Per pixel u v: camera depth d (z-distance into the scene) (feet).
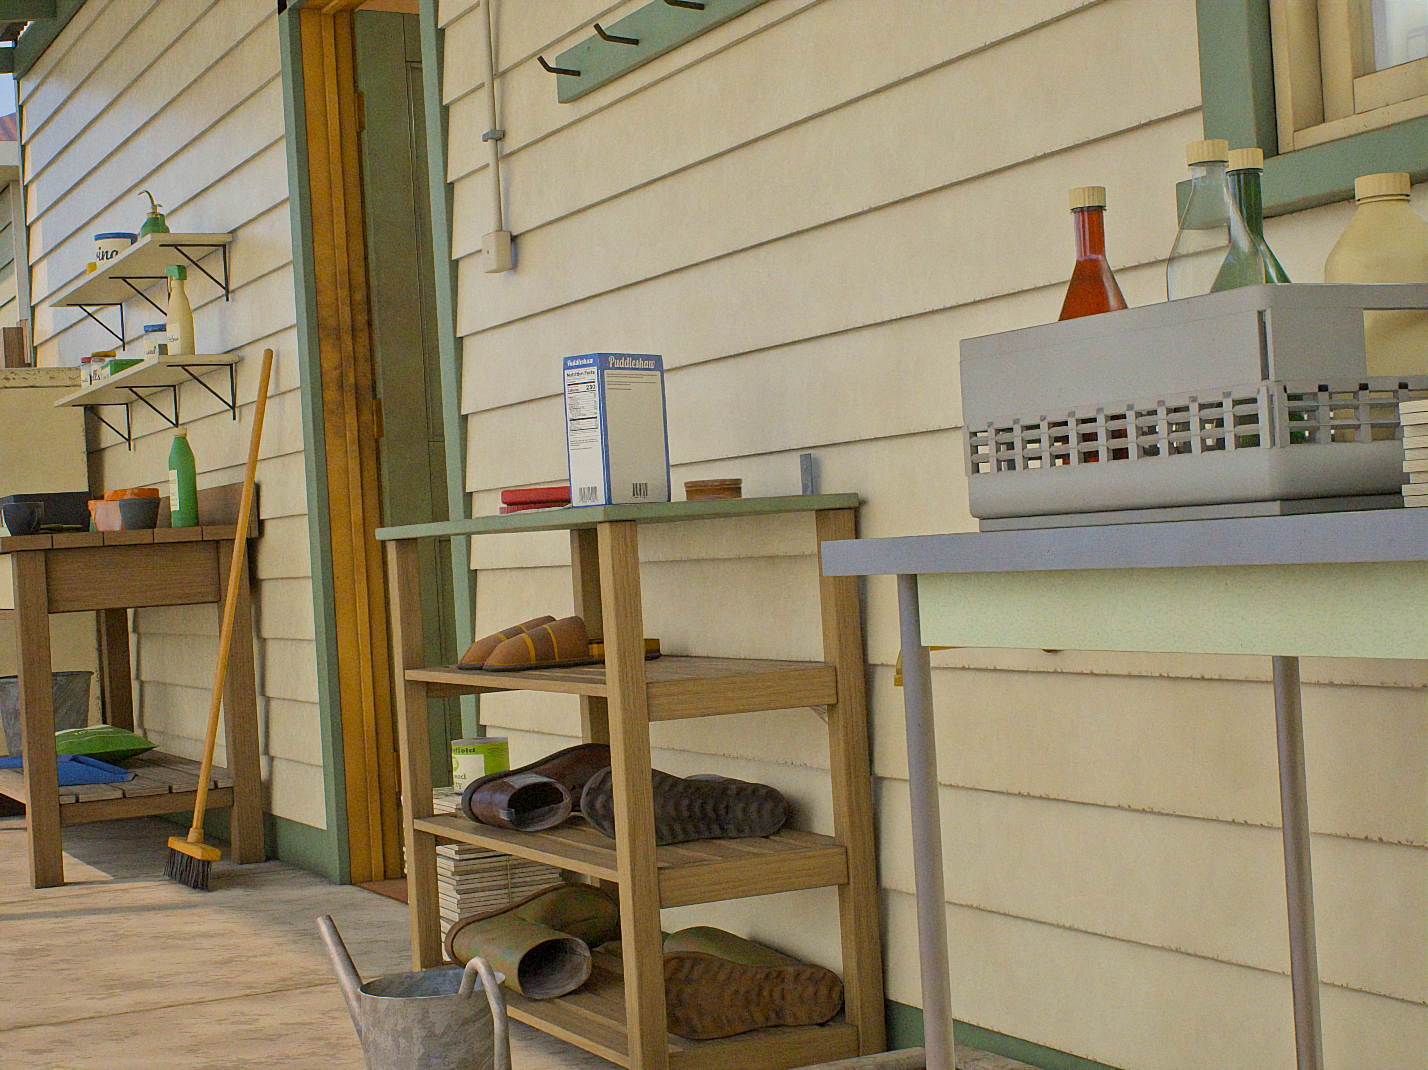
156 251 19.691
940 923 6.496
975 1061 8.950
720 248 11.169
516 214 13.563
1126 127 8.219
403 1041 8.872
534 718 13.715
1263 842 7.808
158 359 19.005
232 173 19.400
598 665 11.307
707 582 11.565
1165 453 5.815
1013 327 8.989
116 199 23.418
